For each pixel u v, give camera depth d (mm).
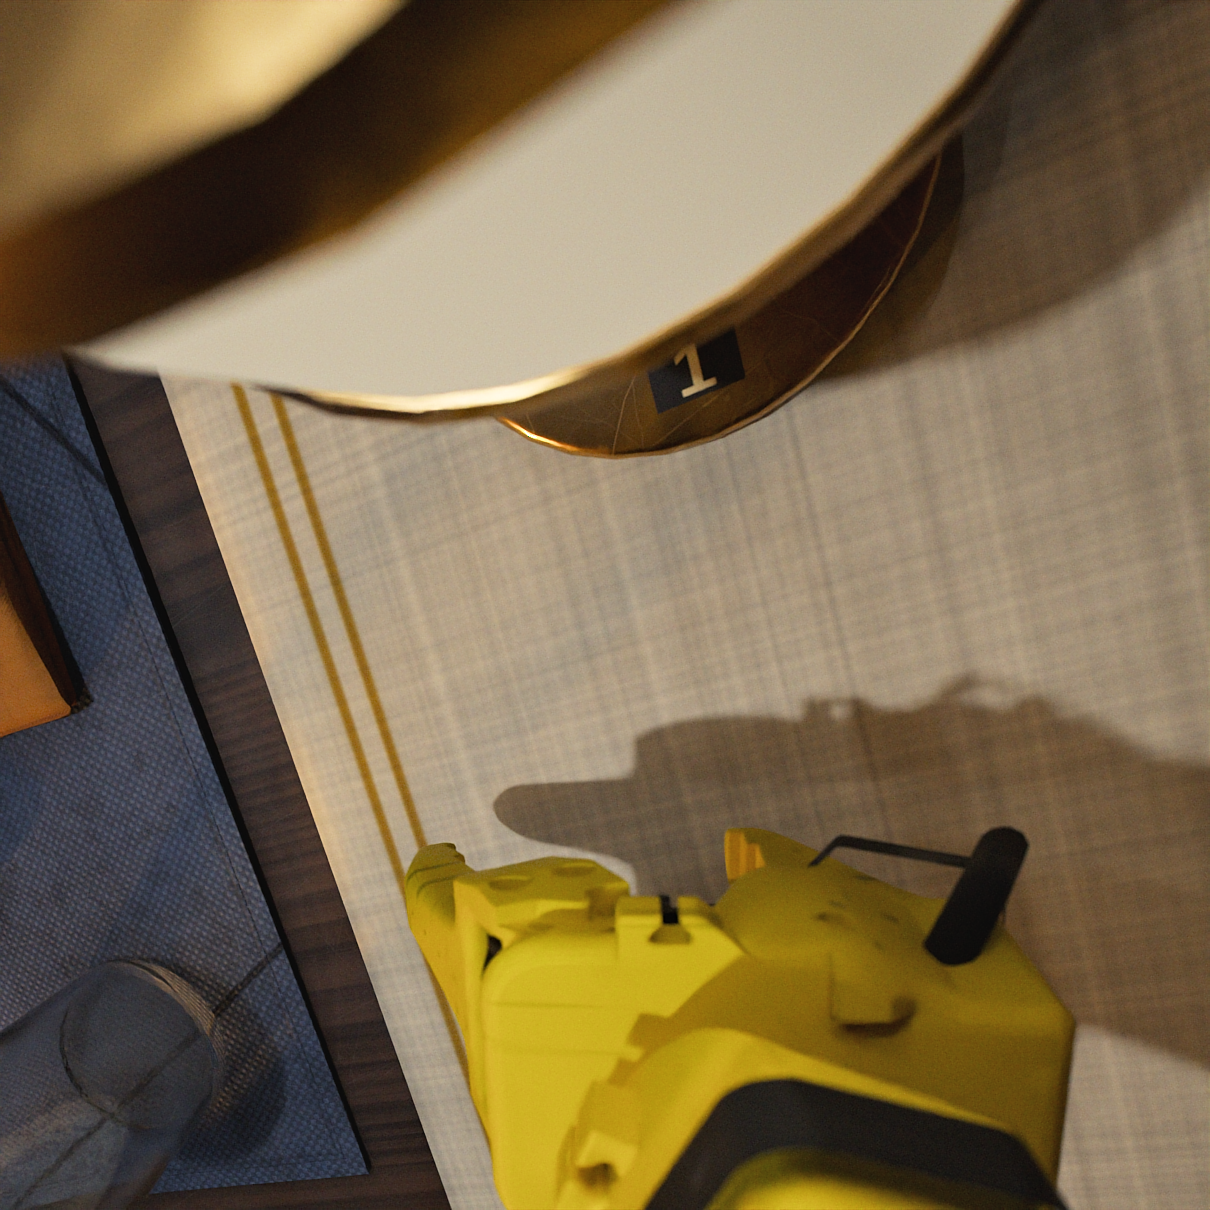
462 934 173
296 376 60
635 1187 110
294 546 272
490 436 246
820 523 226
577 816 266
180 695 296
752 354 211
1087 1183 248
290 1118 331
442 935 187
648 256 54
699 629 242
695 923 130
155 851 318
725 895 145
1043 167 196
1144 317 197
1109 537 209
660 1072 116
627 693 252
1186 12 182
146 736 306
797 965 129
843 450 221
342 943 306
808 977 129
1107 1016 235
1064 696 220
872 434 218
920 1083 129
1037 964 237
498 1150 151
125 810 318
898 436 217
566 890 152
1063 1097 126
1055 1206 83
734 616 238
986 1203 86
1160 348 198
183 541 285
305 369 57
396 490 258
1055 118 194
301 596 276
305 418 261
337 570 270
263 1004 320
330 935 307
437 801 279
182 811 309
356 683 277
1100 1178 246
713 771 250
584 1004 139
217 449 272
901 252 199
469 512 253
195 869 314
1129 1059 236
